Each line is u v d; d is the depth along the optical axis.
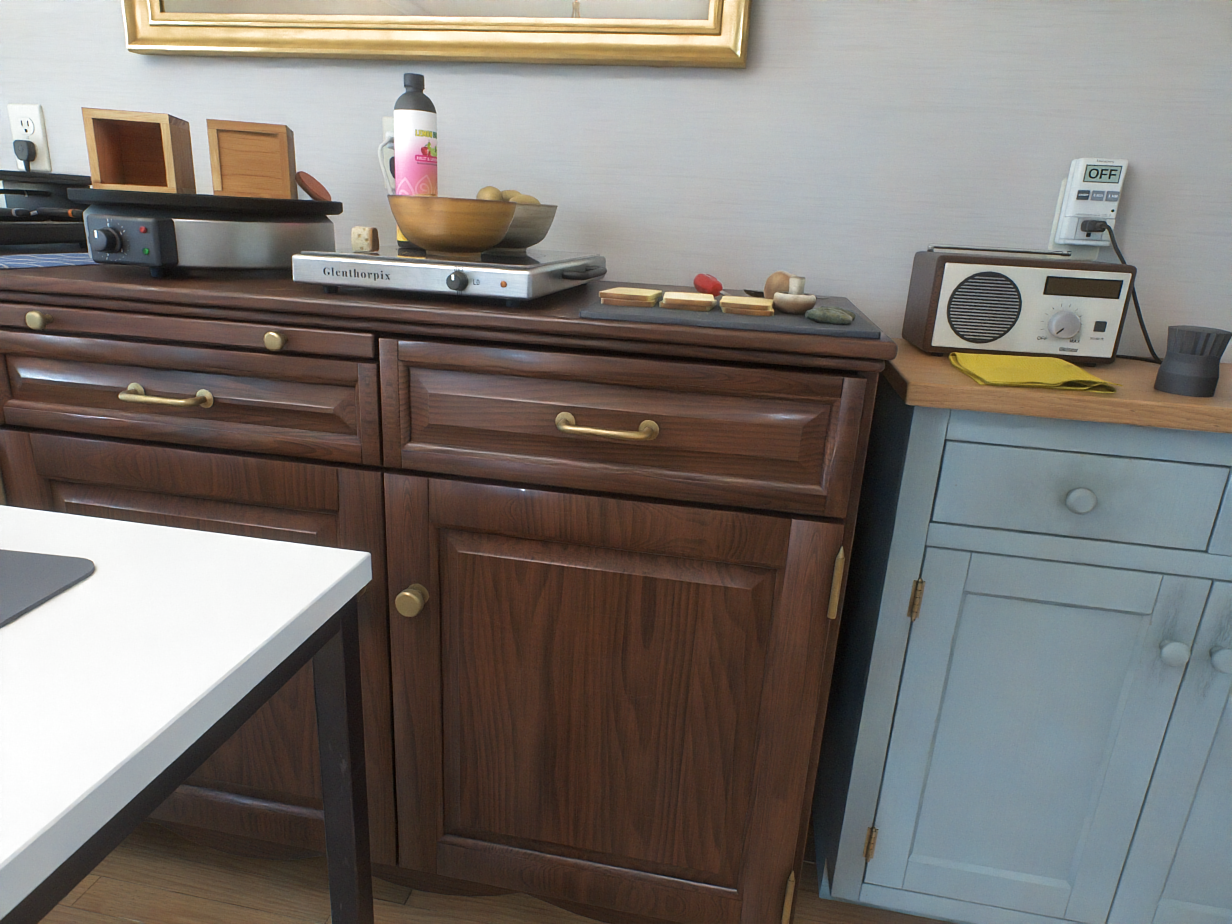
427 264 0.840
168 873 1.201
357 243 0.896
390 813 1.035
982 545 0.939
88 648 0.521
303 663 0.611
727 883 0.979
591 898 1.014
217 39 1.270
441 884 1.087
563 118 1.235
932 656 0.991
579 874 1.006
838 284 1.231
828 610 0.835
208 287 0.884
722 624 0.869
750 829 0.940
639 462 0.840
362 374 0.860
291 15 1.244
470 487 0.875
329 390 0.882
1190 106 1.080
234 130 1.006
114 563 0.640
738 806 0.941
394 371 0.852
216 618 0.566
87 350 0.915
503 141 1.262
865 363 0.759
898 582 0.971
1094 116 1.104
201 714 0.479
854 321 0.832
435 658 0.953
